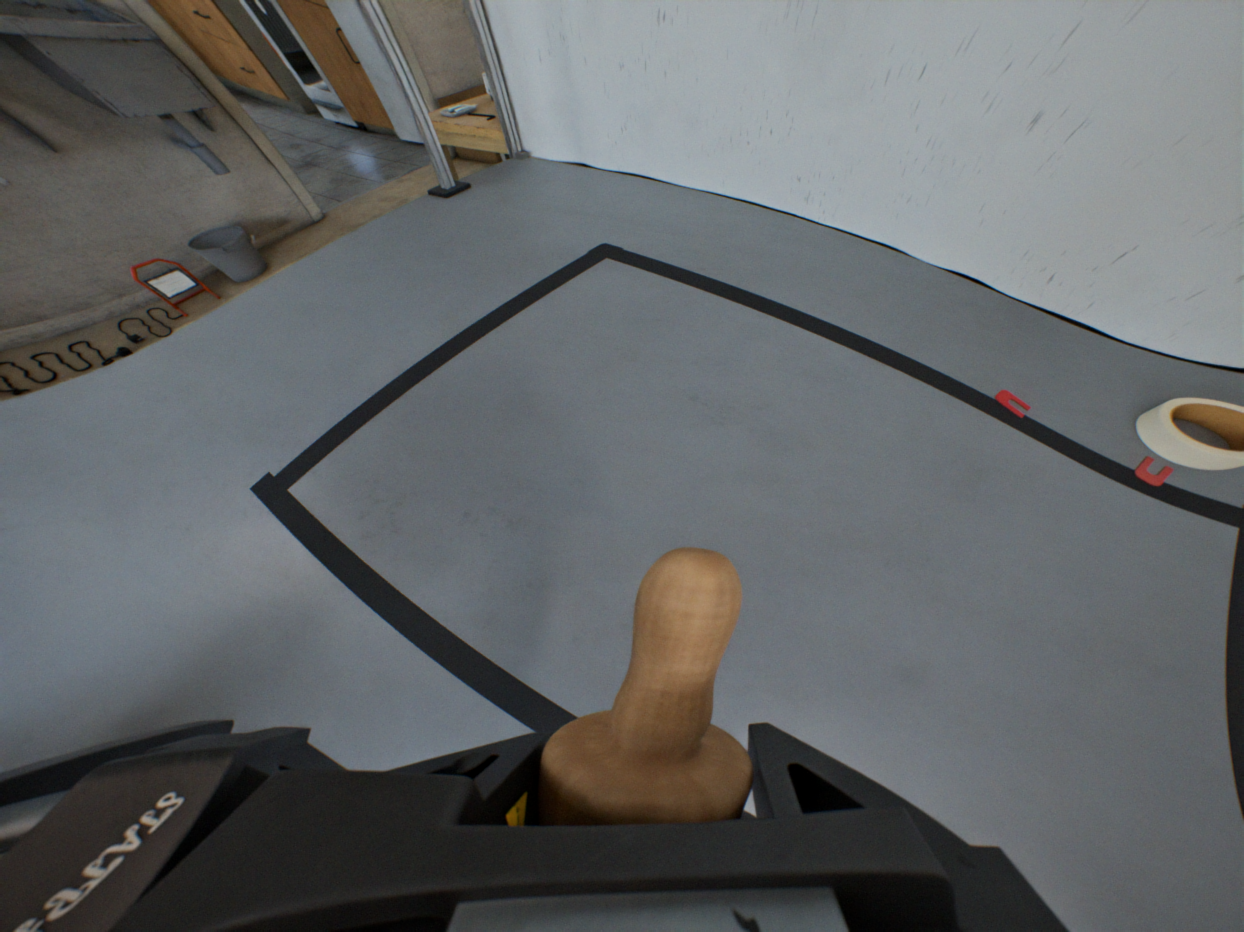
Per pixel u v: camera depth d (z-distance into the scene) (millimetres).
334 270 703
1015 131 454
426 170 2683
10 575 430
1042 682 339
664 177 795
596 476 470
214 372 588
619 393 523
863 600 394
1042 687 337
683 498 454
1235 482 432
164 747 75
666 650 80
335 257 727
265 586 415
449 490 468
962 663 355
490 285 640
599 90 683
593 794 72
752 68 543
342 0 2316
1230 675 338
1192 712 325
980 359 539
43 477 499
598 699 360
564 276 640
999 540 413
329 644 385
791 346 553
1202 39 387
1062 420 485
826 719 340
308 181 2771
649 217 723
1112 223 473
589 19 599
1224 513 413
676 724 80
